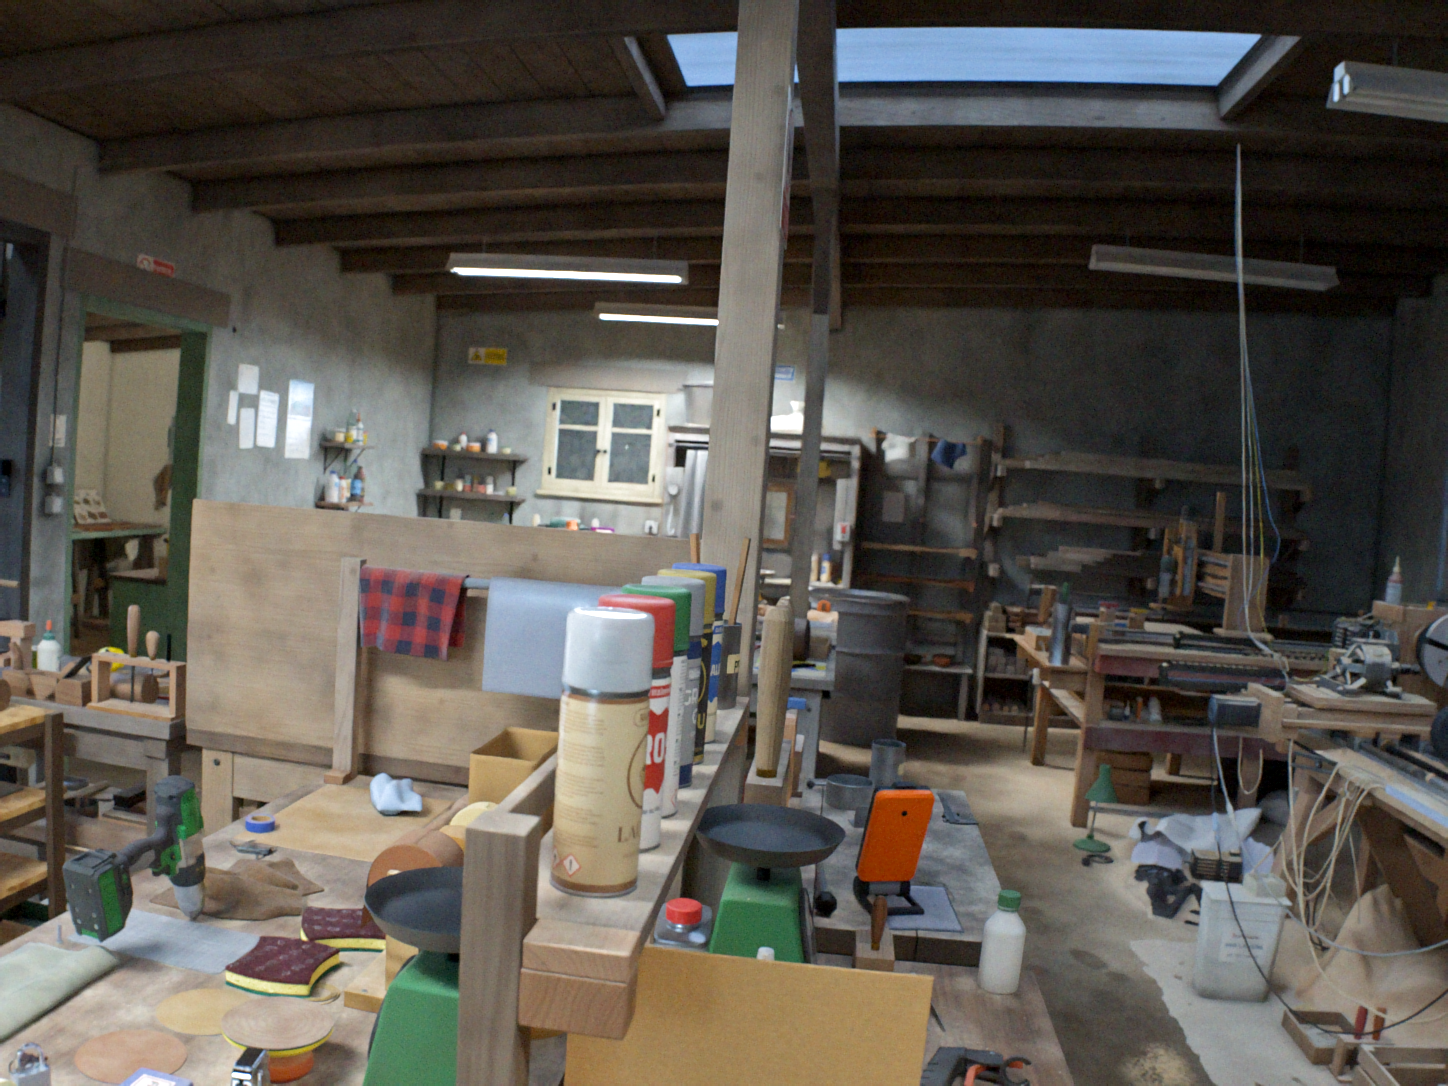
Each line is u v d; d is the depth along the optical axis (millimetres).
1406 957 3199
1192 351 7760
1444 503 5105
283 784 2488
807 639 4332
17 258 4157
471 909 702
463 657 2398
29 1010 1196
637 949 717
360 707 2437
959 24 3011
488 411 8539
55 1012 1228
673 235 6480
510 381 8506
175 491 5481
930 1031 1337
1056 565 7654
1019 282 7056
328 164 4936
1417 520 6744
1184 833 4671
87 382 8717
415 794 2172
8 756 2655
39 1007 1210
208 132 4338
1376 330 7544
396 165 4985
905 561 8121
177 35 3322
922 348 8050
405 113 4211
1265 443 7703
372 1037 1143
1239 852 4400
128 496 9031
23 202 3994
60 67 3390
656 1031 801
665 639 885
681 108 4055
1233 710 3431
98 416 8905
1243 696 3563
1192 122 3783
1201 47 3440
